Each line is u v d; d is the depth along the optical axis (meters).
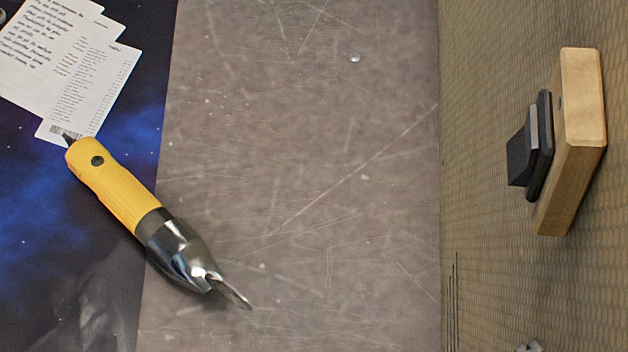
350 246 1.221
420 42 1.346
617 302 0.505
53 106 1.294
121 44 1.336
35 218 1.230
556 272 0.633
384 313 1.186
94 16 1.354
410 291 1.198
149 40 1.340
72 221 1.229
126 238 1.220
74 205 1.238
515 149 0.593
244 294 1.193
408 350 1.168
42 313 1.179
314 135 1.285
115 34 1.343
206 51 1.335
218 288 1.144
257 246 1.219
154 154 1.269
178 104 1.301
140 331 1.173
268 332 1.174
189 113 1.296
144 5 1.364
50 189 1.246
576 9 0.614
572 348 0.587
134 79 1.315
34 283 1.195
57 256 1.209
